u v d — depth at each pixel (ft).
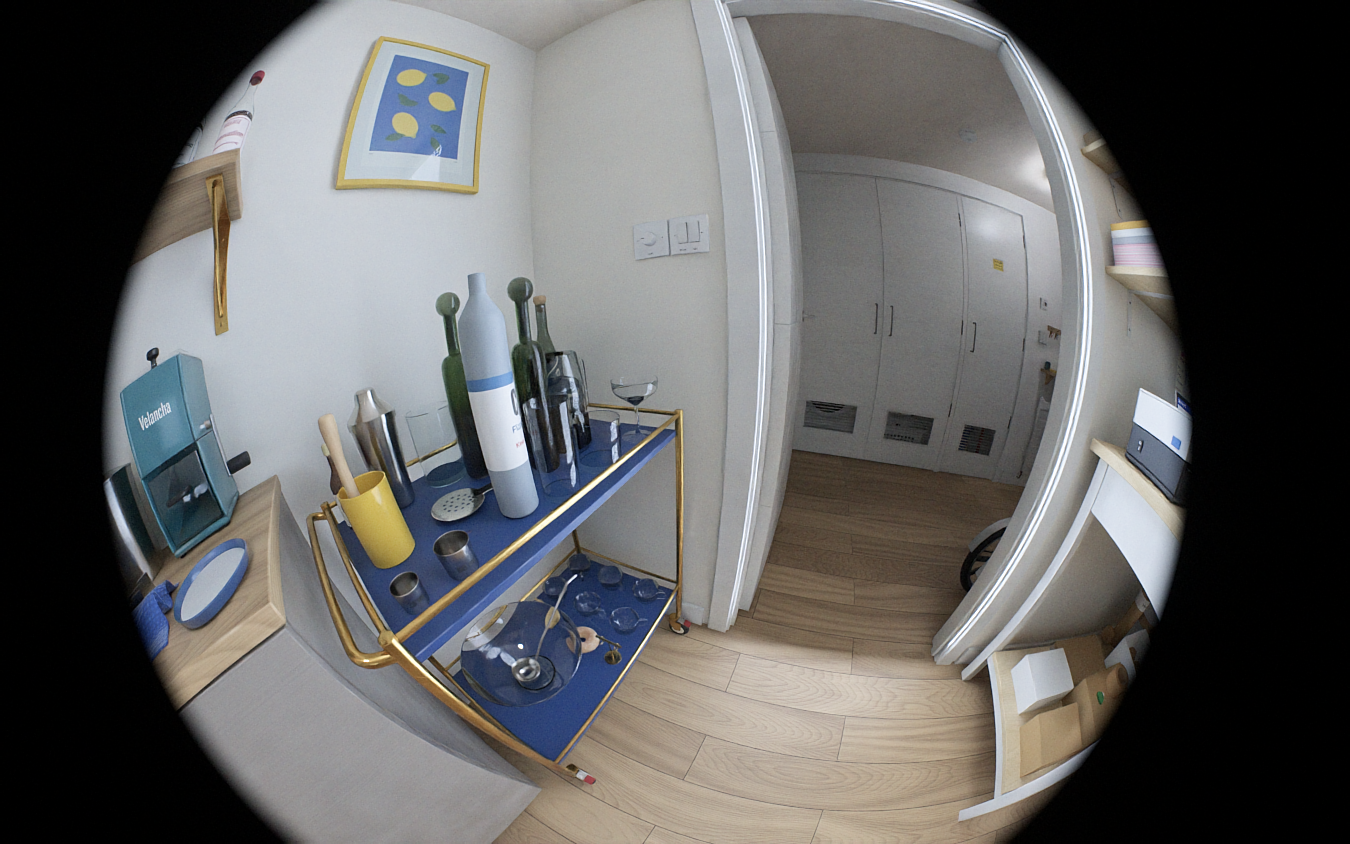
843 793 1.038
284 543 0.618
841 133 3.259
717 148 1.458
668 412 2.239
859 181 4.176
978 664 1.363
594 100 1.607
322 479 1.223
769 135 1.506
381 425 1.205
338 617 0.539
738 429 2.198
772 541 4.507
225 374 0.538
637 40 1.153
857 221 4.642
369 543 0.890
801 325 3.885
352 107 0.530
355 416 1.113
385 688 0.717
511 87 1.513
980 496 4.306
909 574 3.249
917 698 1.616
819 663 2.481
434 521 1.295
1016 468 4.135
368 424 1.135
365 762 0.328
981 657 1.374
